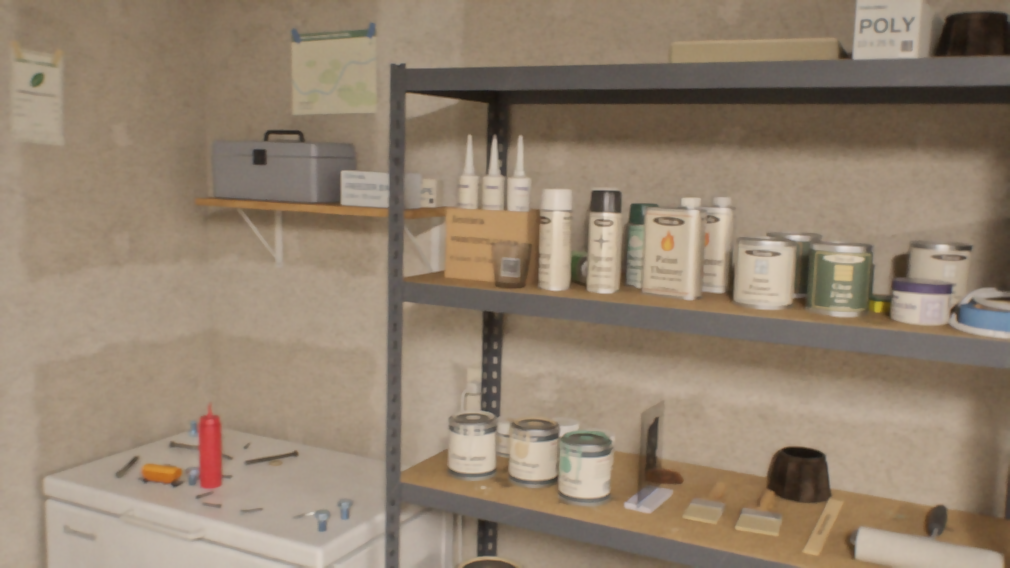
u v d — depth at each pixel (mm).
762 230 2074
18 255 2274
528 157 2313
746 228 2089
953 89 1858
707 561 1721
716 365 2153
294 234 2671
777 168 2045
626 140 2194
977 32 1564
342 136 2560
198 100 2740
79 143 2398
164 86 2625
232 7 2686
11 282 2264
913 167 1922
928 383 1952
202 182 2781
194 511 2134
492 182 1969
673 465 2172
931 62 1467
